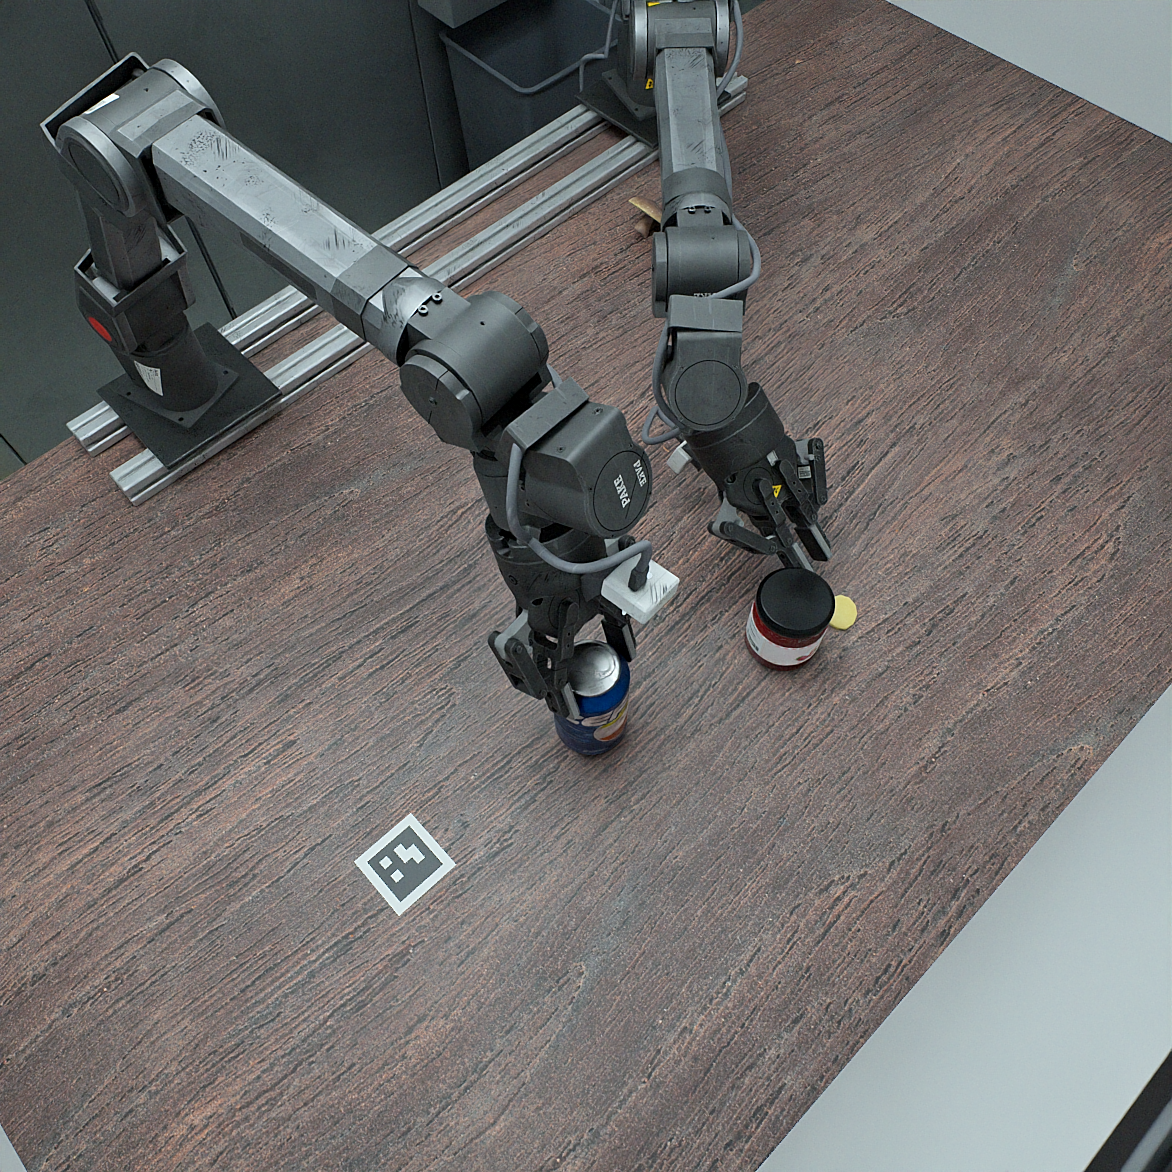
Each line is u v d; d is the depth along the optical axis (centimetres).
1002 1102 36.3
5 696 86.3
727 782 80.3
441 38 184.8
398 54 184.8
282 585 90.9
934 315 104.4
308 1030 72.2
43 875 78.5
